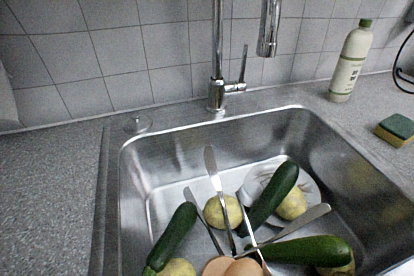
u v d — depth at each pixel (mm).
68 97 441
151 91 507
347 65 504
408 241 332
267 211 420
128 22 397
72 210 304
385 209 376
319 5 516
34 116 438
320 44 595
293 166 431
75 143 419
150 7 395
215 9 376
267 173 579
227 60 528
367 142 447
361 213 427
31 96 412
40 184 338
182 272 329
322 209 381
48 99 428
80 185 340
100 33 391
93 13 366
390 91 648
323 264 321
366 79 713
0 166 366
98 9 366
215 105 500
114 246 265
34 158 383
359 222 434
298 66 618
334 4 528
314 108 543
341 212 480
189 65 501
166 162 505
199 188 546
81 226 286
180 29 442
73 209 305
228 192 539
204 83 546
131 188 416
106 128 454
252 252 386
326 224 470
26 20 341
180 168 532
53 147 408
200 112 513
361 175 418
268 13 223
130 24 401
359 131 477
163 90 517
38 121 447
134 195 423
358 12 570
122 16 387
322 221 477
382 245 383
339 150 467
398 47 726
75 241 269
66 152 398
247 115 513
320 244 330
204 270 347
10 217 293
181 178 552
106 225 287
